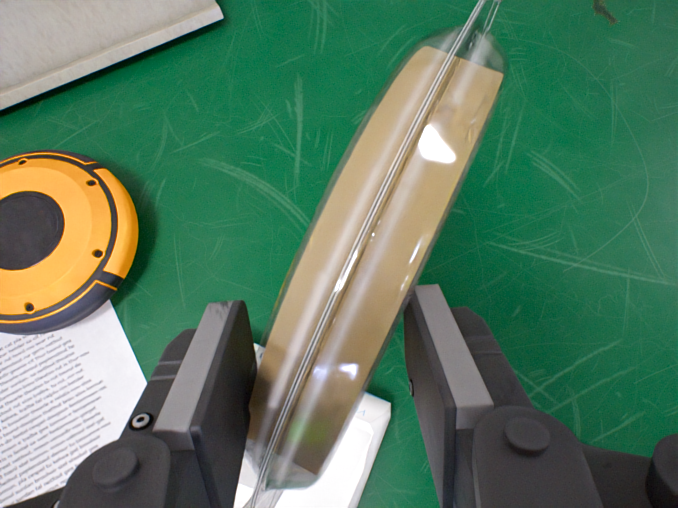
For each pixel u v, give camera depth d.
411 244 0.077
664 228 0.351
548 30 0.402
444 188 0.079
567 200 0.359
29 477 0.308
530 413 0.060
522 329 0.332
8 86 0.376
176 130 0.380
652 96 0.383
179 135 0.378
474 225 0.354
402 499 0.302
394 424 0.315
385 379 0.323
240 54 0.400
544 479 0.051
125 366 0.327
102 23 0.375
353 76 0.392
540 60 0.394
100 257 0.310
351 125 0.379
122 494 0.054
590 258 0.346
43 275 0.301
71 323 0.314
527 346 0.328
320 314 0.079
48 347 0.332
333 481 0.270
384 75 0.392
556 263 0.345
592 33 0.401
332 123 0.380
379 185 0.079
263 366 0.086
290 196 0.362
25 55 0.368
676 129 0.374
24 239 0.308
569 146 0.371
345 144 0.374
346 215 0.078
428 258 0.347
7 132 0.381
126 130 0.380
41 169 0.322
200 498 0.066
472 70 0.098
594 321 0.333
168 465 0.057
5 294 0.298
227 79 0.393
